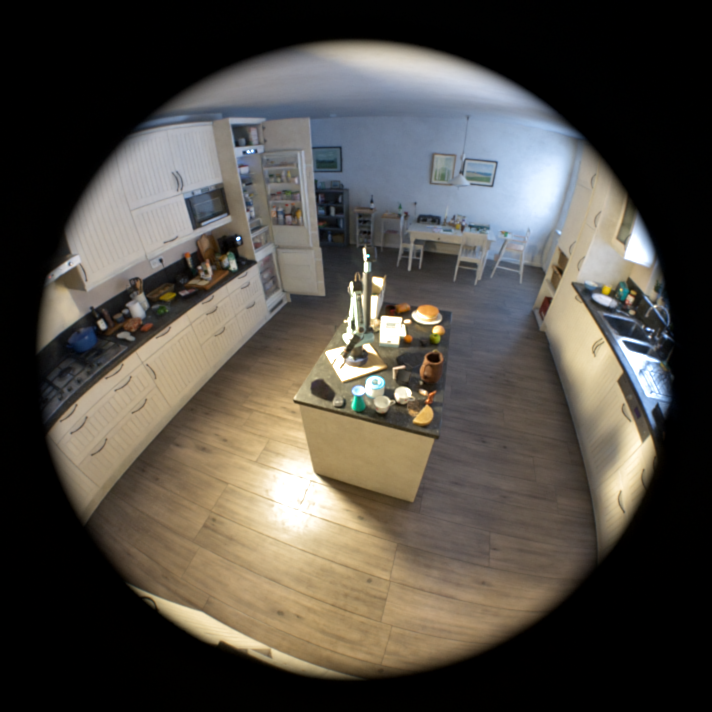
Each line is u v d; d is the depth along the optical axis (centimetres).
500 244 552.0
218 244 335.0
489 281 490.6
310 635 139.6
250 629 140.0
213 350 294.9
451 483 212.7
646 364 180.6
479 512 194.3
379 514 196.2
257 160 308.1
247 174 322.4
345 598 155.8
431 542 180.3
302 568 169.0
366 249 141.2
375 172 540.3
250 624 142.3
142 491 204.6
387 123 477.2
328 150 537.0
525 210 497.0
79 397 165.5
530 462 223.0
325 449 191.5
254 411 270.3
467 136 452.1
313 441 189.6
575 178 413.9
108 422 192.1
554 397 277.6
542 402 273.0
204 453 234.1
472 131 444.3
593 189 249.6
